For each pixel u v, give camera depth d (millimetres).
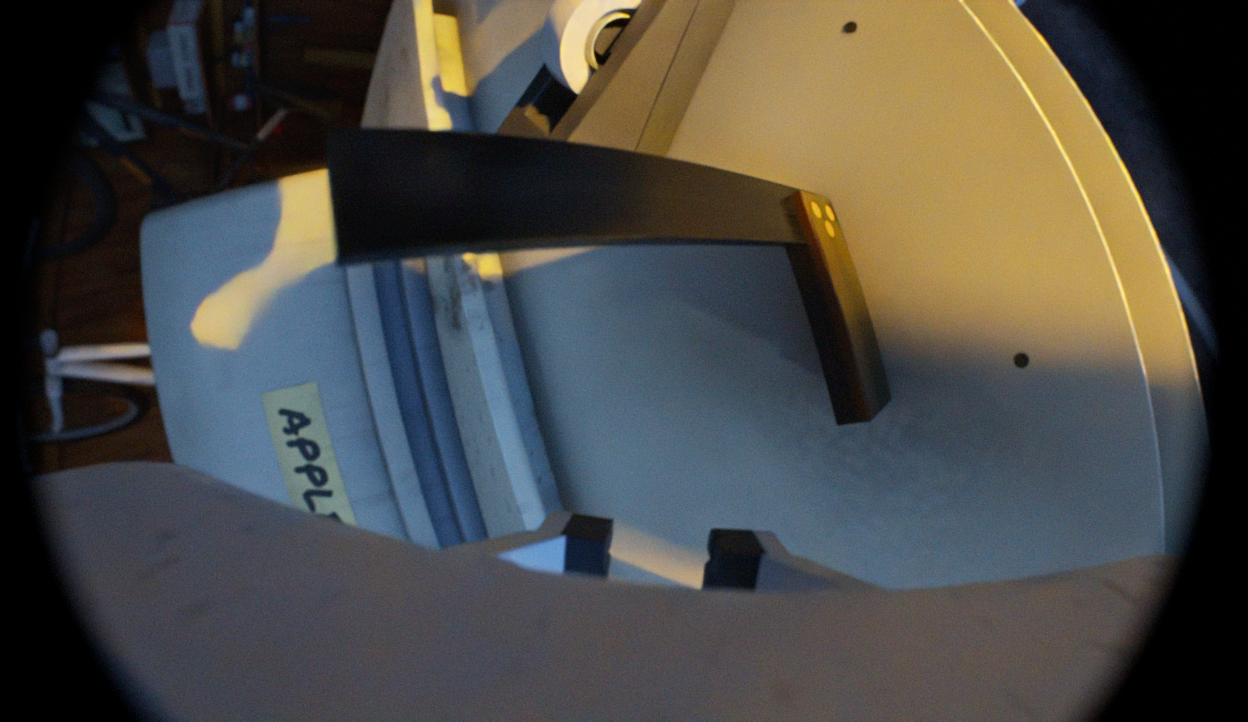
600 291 249
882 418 138
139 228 1204
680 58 147
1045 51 76
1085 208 74
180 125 699
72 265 975
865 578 151
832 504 160
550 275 288
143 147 1235
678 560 245
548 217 66
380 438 311
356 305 302
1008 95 81
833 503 159
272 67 1501
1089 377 81
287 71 1575
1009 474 104
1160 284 68
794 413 167
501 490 301
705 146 171
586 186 72
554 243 67
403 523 331
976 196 98
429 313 341
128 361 1101
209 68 1193
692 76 158
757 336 174
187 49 1003
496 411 284
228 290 258
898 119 110
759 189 111
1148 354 74
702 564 228
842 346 120
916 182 112
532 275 307
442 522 354
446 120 294
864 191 126
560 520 88
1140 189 457
